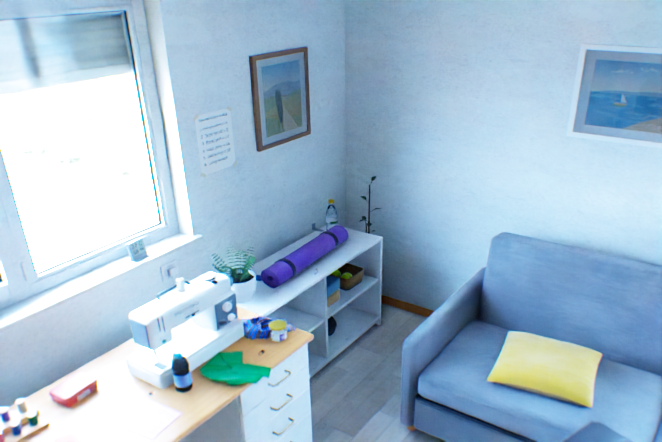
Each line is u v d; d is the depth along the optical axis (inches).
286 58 114.93
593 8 100.95
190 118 100.17
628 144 106.40
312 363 126.25
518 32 109.13
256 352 89.72
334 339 134.20
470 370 102.63
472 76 117.13
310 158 130.43
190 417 77.00
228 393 81.22
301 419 99.24
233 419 86.82
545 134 113.78
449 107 122.36
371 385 123.64
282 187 125.05
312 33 120.22
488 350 107.68
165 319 80.38
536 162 116.91
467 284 118.09
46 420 76.81
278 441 94.90
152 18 91.68
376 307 142.34
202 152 104.25
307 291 122.61
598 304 106.96
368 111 133.38
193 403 79.45
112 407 78.92
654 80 99.70
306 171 130.46
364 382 124.55
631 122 104.19
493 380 97.97
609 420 91.17
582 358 99.45
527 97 112.89
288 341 92.23
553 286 110.57
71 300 90.40
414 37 120.52
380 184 139.46
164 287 105.16
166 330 81.00
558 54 106.87
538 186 118.62
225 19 100.85
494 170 122.41
